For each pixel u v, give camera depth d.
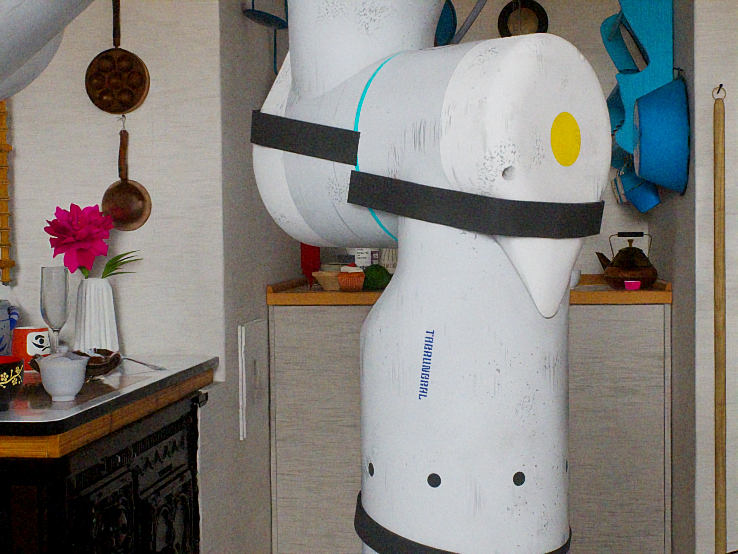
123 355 2.712
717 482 2.552
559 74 0.640
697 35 2.563
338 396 3.106
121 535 1.924
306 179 0.704
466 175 0.623
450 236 0.634
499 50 0.629
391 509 0.660
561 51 0.643
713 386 2.589
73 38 2.699
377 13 0.691
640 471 3.010
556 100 0.639
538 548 0.654
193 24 2.660
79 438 1.856
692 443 2.648
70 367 1.940
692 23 2.588
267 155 0.723
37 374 2.353
